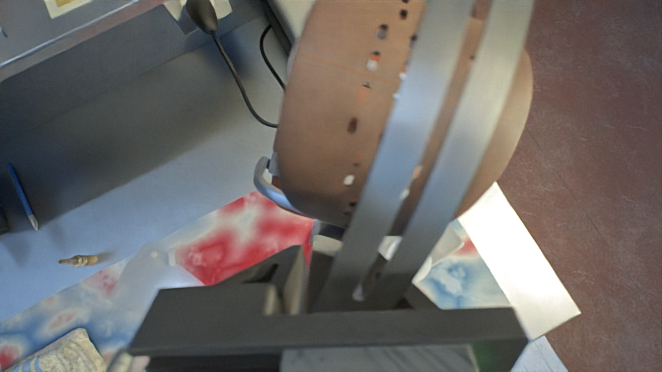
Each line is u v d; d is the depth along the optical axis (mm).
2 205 549
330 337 67
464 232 510
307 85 79
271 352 69
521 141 1403
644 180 1352
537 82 1449
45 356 462
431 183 62
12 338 507
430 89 57
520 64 92
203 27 439
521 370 642
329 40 79
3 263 531
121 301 511
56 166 558
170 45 554
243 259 515
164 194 541
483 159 90
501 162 91
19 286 523
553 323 482
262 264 108
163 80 580
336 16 80
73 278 522
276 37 587
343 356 66
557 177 1368
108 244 530
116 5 296
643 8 1495
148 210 537
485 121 59
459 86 85
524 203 1354
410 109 57
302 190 97
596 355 1239
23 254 532
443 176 61
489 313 68
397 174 60
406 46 83
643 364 1227
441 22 56
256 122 558
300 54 78
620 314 1262
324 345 67
